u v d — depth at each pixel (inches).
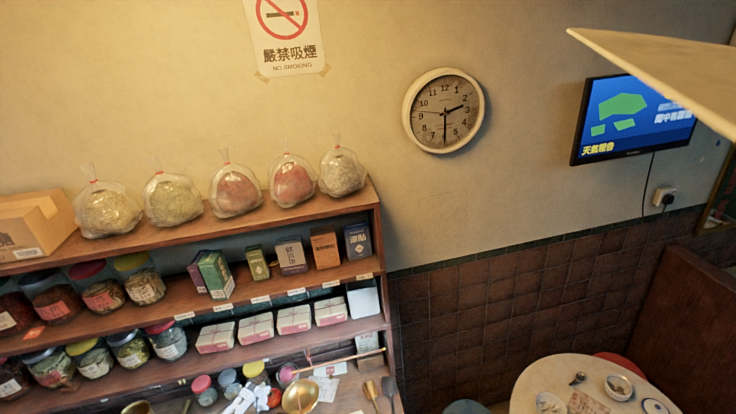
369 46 43.29
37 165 40.46
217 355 51.11
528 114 53.14
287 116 44.72
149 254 48.68
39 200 38.23
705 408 73.66
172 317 43.94
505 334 77.00
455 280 65.57
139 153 42.50
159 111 40.97
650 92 50.57
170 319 44.01
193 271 44.88
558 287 74.05
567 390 63.06
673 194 66.98
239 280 48.69
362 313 55.09
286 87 43.12
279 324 52.78
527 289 71.82
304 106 44.67
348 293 52.59
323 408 58.21
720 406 70.47
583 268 73.12
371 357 63.57
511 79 49.86
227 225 40.92
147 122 41.19
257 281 48.29
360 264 50.03
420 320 68.26
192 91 40.85
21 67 36.09
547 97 52.60
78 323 43.68
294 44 41.07
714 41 55.27
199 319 55.64
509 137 54.18
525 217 62.61
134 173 43.40
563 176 60.40
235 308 56.35
